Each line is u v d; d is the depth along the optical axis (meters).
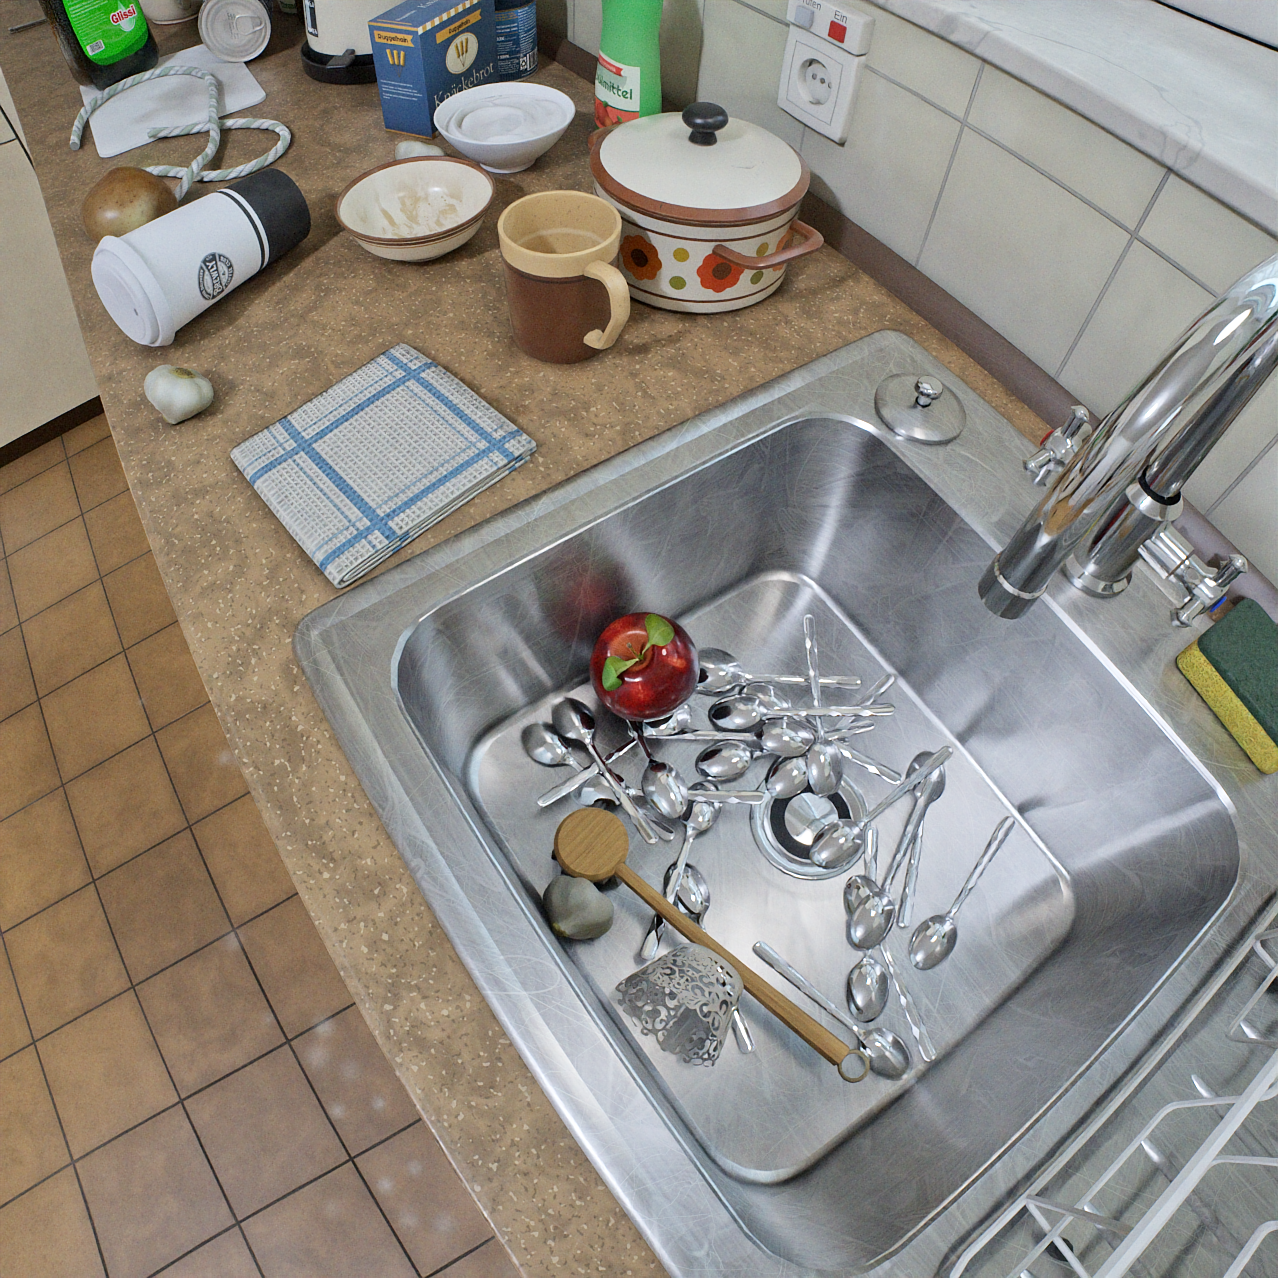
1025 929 0.536
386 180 0.639
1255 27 0.462
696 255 0.549
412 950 0.369
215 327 0.592
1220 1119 0.327
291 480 0.495
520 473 0.517
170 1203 0.964
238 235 0.562
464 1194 1.000
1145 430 0.242
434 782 0.410
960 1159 0.339
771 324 0.597
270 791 0.407
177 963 1.146
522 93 0.709
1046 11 0.470
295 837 0.395
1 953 1.127
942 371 0.573
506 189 0.689
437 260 0.632
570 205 0.533
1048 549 0.286
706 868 0.560
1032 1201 0.295
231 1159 1.003
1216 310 0.230
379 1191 0.996
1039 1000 0.461
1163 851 0.459
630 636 0.567
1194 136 0.381
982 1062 0.435
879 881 0.556
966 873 0.558
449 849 0.393
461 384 0.542
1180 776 0.433
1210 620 0.468
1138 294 0.461
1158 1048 0.340
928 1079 0.470
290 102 0.796
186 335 0.588
